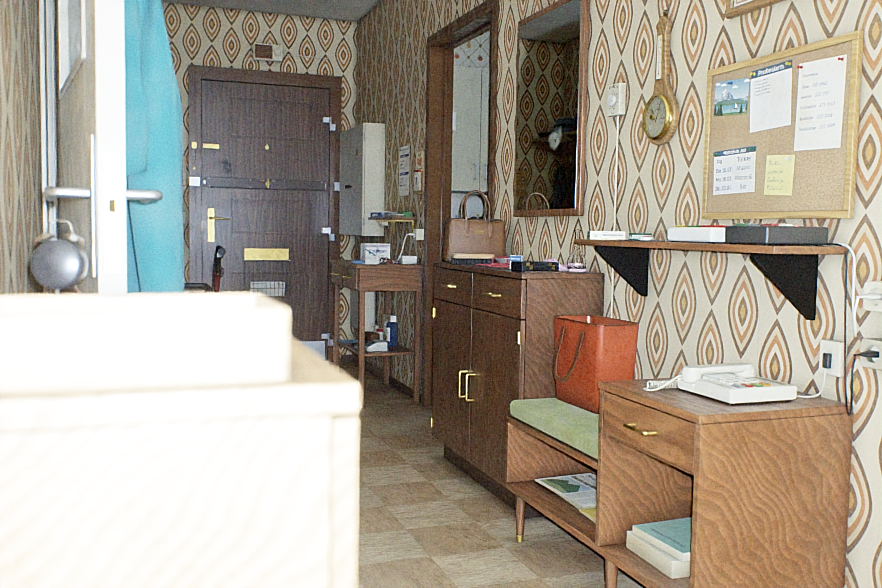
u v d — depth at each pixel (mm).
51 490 512
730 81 2331
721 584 1862
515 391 2936
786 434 1893
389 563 2565
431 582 2433
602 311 2994
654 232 2701
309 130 6179
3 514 504
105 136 1278
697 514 1827
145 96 1636
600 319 2760
